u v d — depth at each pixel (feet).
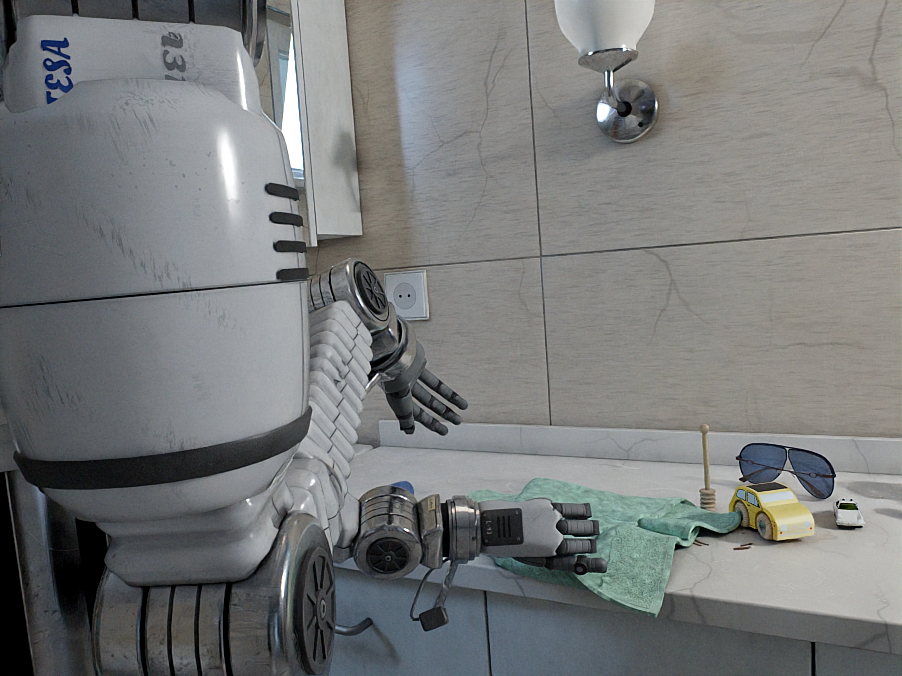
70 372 0.843
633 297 3.987
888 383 3.452
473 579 2.727
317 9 4.422
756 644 2.326
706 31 3.667
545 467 4.009
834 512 2.900
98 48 0.850
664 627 2.465
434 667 2.936
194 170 0.853
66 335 0.836
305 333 1.041
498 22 4.187
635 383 4.032
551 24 4.041
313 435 1.532
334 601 1.245
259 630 1.019
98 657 1.037
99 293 0.826
